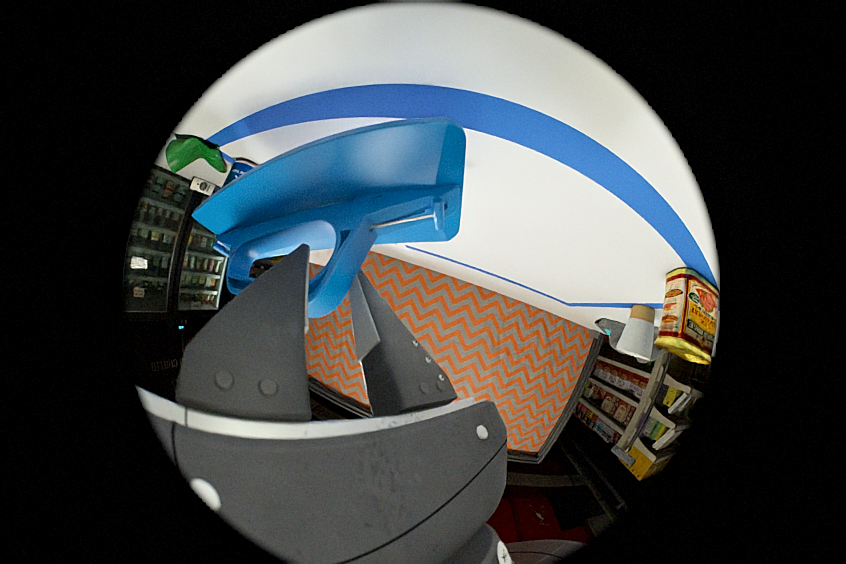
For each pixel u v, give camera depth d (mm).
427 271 864
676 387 451
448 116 94
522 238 238
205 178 275
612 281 214
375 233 110
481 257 403
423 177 90
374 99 89
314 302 86
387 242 154
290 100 85
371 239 109
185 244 855
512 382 806
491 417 73
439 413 72
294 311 55
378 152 76
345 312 906
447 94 76
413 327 866
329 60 52
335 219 98
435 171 86
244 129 113
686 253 65
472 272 599
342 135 67
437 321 854
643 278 152
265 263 2346
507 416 802
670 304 96
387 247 674
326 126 123
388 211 98
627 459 262
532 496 1444
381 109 99
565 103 50
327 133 134
